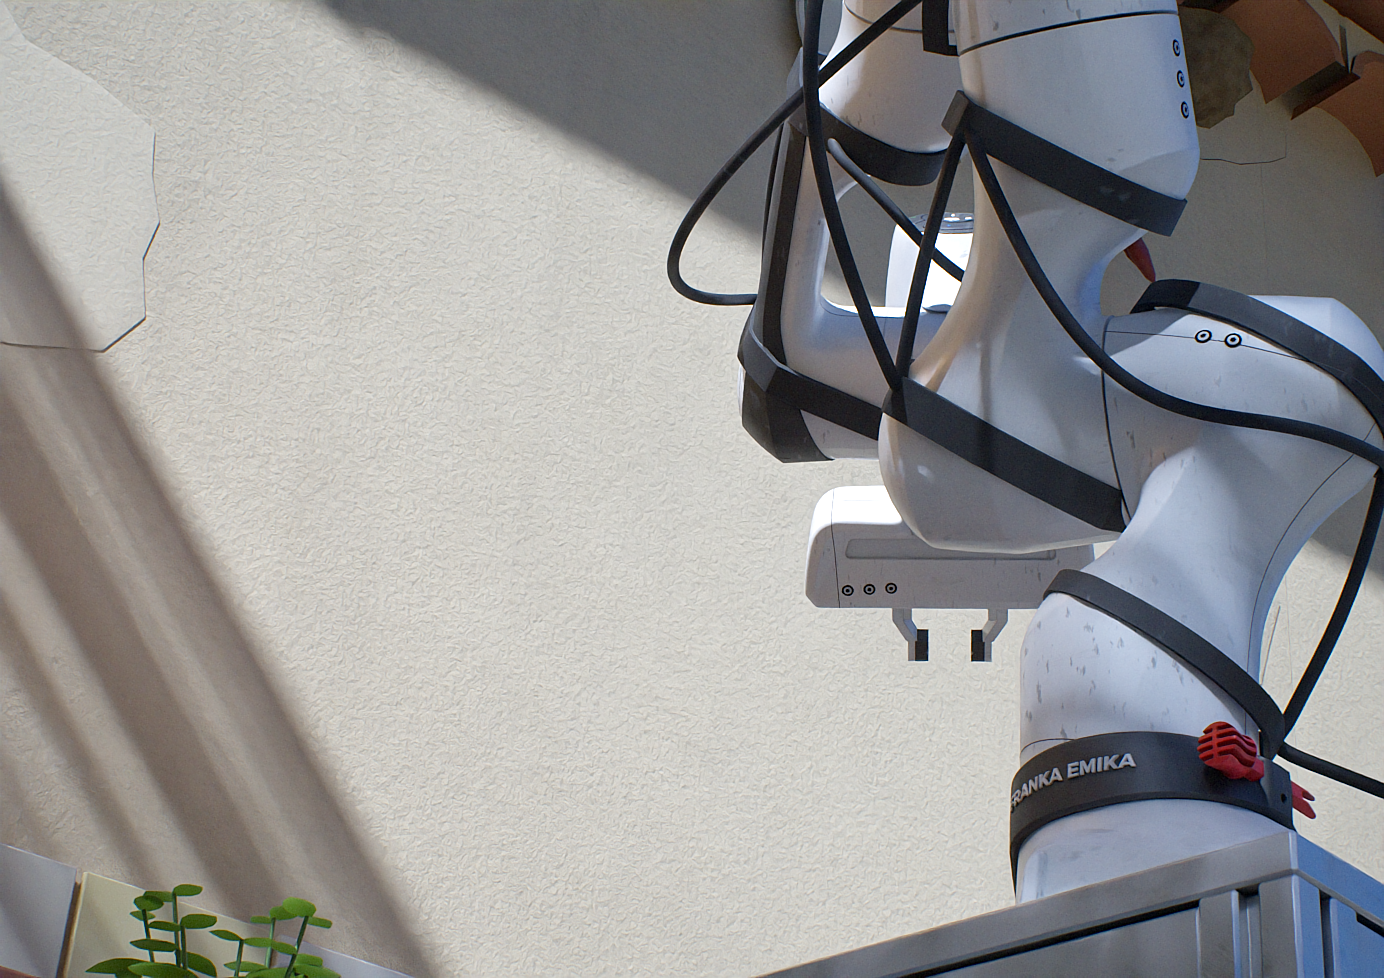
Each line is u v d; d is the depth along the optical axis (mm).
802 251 1567
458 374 2188
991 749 2439
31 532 1870
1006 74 1247
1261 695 1171
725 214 2481
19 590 1846
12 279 1936
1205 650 1164
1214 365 1227
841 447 1625
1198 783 1122
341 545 2043
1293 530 1224
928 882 2320
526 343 2252
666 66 2507
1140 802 1123
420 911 1962
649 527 2264
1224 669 1164
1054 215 1241
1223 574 1194
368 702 2003
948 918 2319
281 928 1880
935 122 1487
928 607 1788
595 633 2178
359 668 2010
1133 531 1201
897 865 2303
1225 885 896
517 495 2180
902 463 1287
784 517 2377
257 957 1846
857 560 1777
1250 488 1207
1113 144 1233
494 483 2168
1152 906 915
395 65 2276
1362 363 1215
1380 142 3299
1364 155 3311
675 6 2549
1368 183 3290
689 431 2340
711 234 2458
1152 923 913
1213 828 1094
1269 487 1210
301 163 2164
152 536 1934
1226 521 1201
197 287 2047
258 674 1949
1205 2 3157
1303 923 871
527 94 2369
